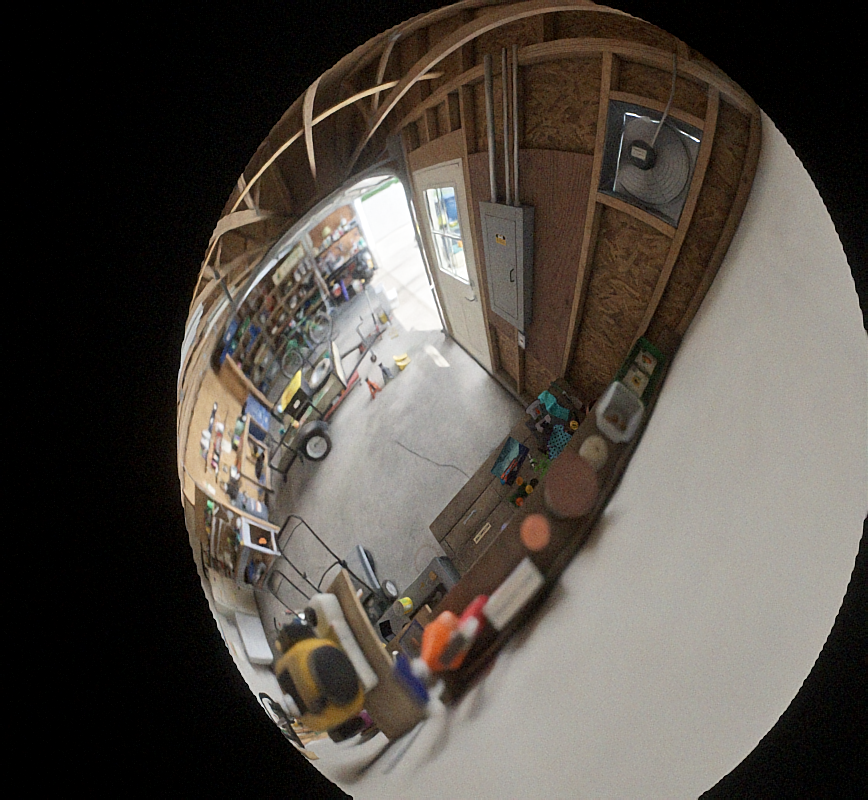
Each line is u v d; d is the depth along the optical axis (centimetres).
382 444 222.1
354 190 126.8
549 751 5.7
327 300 353.2
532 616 36.2
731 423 13.3
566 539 48.7
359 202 281.5
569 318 114.5
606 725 5.5
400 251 494.2
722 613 5.1
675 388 43.2
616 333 104.9
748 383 12.1
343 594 30.8
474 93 43.7
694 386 29.4
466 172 85.7
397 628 76.8
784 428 5.8
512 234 90.6
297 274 234.5
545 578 42.2
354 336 318.1
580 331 125.1
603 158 44.6
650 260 66.2
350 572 115.3
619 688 7.4
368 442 222.8
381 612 123.3
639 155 31.8
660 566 13.7
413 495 198.5
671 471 23.0
